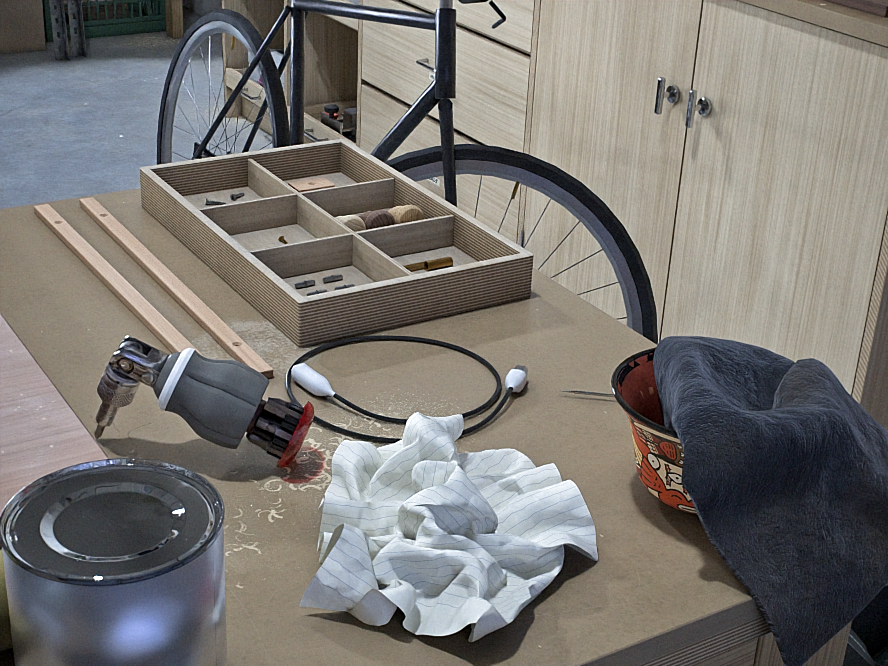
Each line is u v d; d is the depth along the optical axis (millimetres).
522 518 844
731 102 2533
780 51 2406
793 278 2485
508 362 1078
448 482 798
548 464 889
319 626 775
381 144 2549
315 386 1006
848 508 858
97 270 1181
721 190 2601
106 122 4457
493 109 3204
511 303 1177
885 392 2435
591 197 2400
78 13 5100
